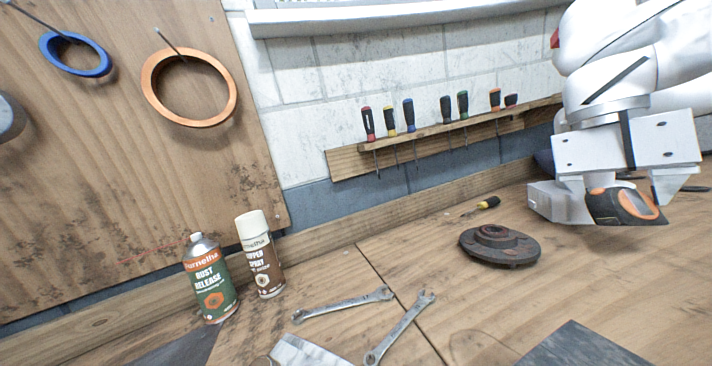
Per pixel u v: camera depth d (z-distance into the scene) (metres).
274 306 0.435
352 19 0.511
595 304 0.309
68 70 0.391
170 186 0.467
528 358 0.224
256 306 0.448
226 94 0.476
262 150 0.515
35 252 0.425
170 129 0.454
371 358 0.290
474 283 0.376
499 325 0.298
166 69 0.440
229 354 0.353
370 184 0.644
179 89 0.450
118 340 0.469
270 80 0.520
